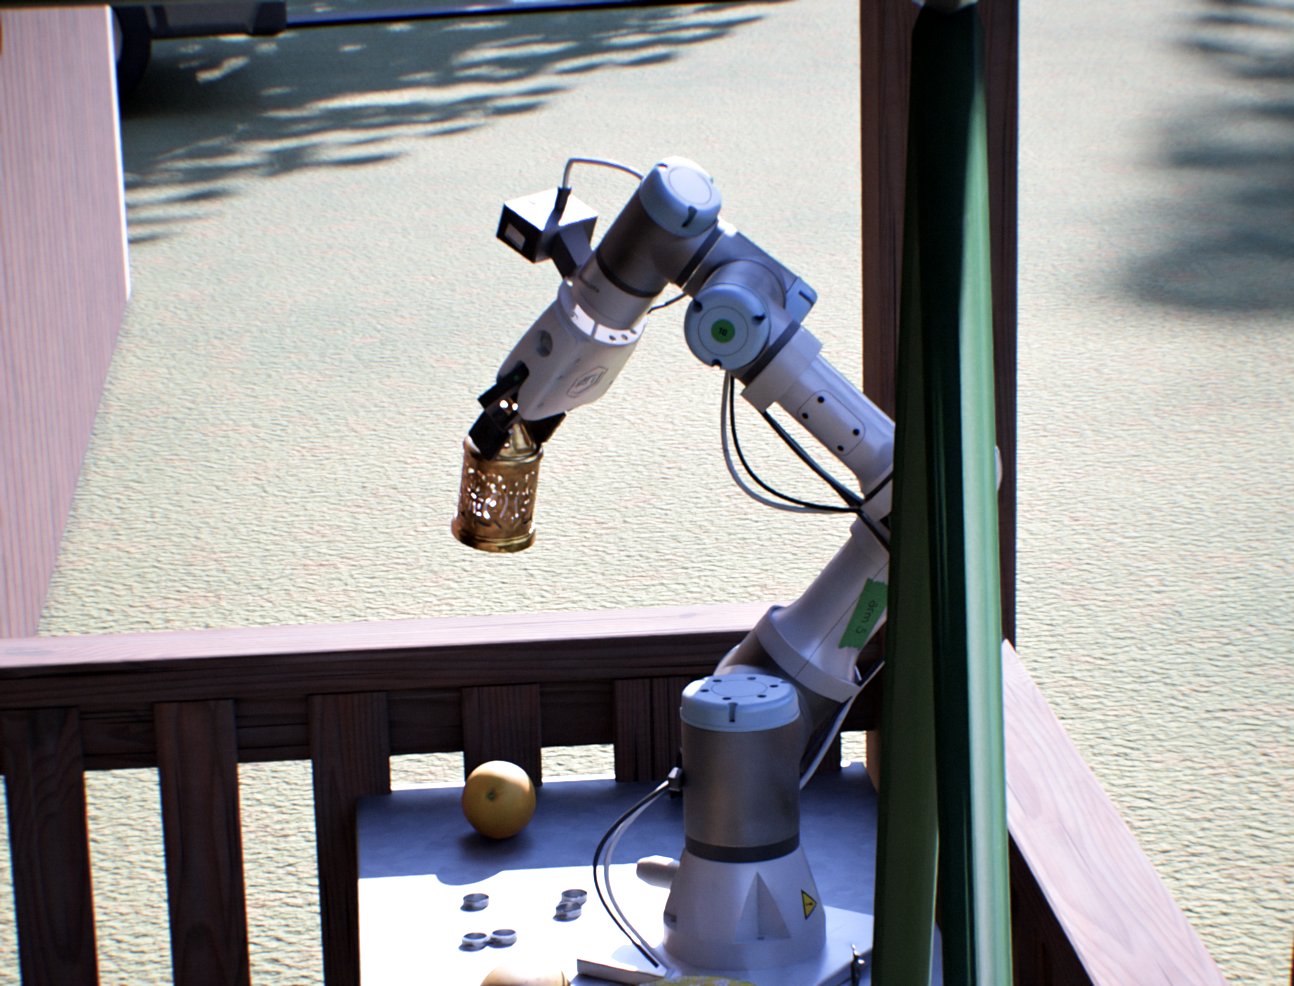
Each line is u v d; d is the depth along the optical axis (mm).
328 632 3187
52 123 7643
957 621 1106
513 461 2923
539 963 2626
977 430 1100
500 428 2885
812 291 2756
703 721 2695
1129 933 2437
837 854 3003
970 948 1116
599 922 2865
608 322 2800
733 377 2733
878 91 3010
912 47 1089
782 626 2805
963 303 1096
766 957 2722
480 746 3176
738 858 2717
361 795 3179
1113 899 2500
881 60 2999
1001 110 3019
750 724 2686
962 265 1094
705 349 2631
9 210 6595
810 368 2652
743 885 2718
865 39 3069
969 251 1094
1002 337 3075
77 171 8255
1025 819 2664
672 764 3196
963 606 1105
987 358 1099
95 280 8636
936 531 1104
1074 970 2413
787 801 2720
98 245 8796
